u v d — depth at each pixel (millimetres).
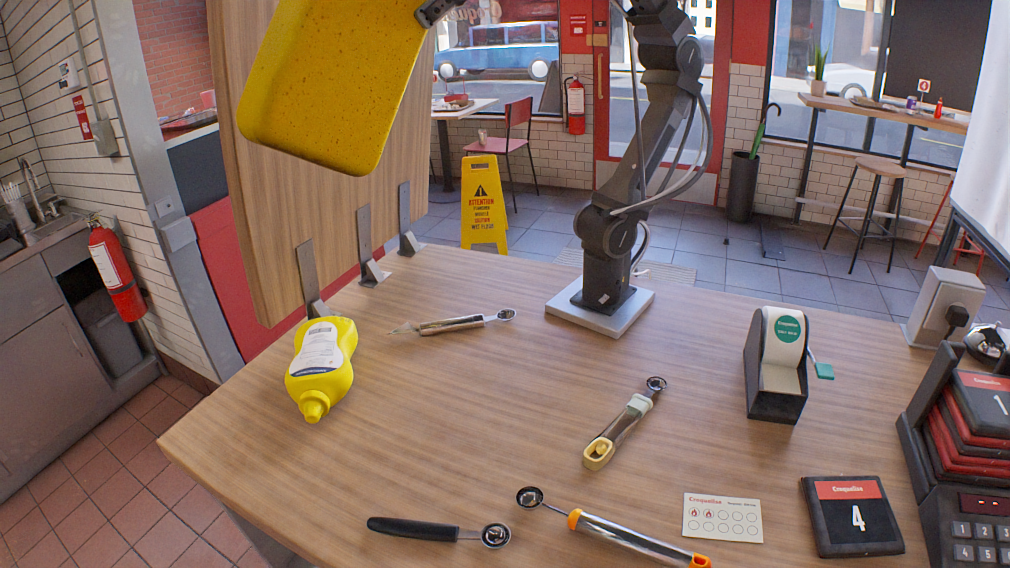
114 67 1094
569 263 2771
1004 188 1092
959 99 2257
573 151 3709
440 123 3602
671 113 646
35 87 1435
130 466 1524
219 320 1658
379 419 584
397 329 732
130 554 1189
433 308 803
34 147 1679
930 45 2208
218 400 616
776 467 467
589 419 566
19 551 1102
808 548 374
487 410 592
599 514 448
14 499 1292
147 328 1904
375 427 572
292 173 636
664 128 651
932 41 2189
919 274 2407
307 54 320
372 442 550
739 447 501
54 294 1450
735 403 562
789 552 375
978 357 546
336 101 360
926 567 319
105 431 1681
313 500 474
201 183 1559
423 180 992
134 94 1180
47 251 1403
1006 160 1088
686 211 3378
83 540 1201
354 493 484
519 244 3040
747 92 2911
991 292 2149
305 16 307
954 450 356
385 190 874
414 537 428
